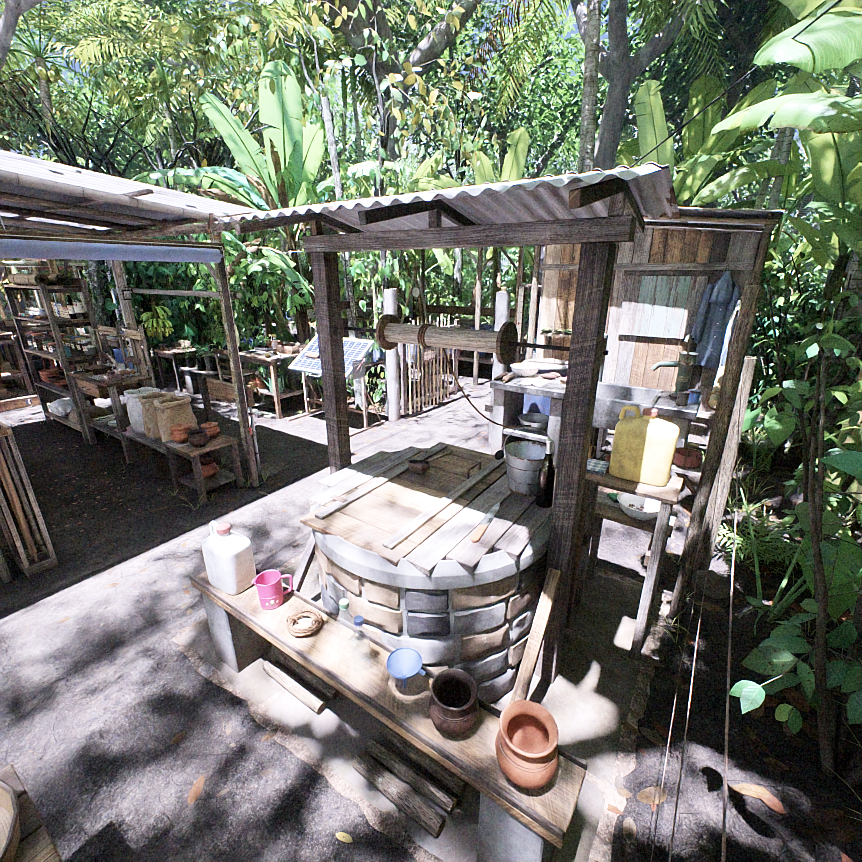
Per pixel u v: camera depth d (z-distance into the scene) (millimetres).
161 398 3844
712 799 1532
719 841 1415
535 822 1116
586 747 1709
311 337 6295
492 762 1252
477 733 1331
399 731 1356
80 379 4306
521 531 1772
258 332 6804
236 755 1684
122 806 1522
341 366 2250
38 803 1530
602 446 4684
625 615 2370
